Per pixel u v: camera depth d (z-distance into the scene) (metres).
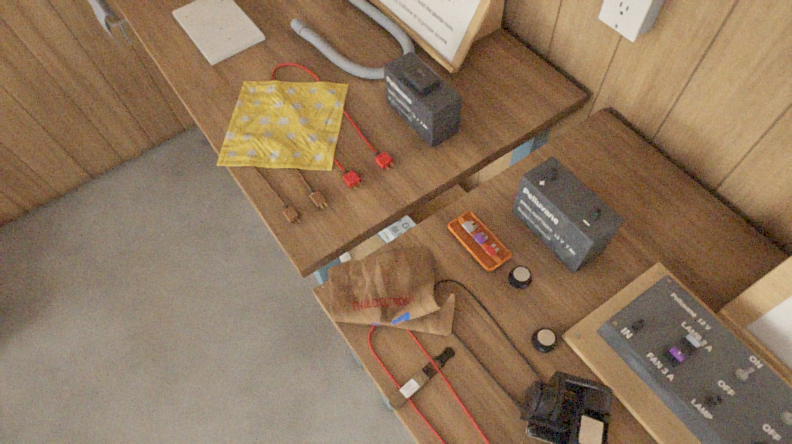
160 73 1.910
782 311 0.688
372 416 1.563
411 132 0.962
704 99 0.789
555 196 0.750
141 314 1.776
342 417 1.567
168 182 2.047
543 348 0.741
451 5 0.985
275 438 1.549
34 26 1.550
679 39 0.769
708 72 0.759
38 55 1.617
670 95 0.839
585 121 0.950
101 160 2.040
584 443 0.601
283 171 0.937
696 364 0.669
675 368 0.668
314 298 1.765
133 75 1.854
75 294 1.830
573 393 0.716
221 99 1.036
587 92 1.000
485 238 0.830
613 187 0.876
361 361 0.760
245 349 1.692
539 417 0.666
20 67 1.612
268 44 1.106
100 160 2.037
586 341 0.739
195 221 1.949
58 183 2.003
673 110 0.850
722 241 0.814
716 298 0.769
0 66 1.577
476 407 0.716
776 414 0.632
